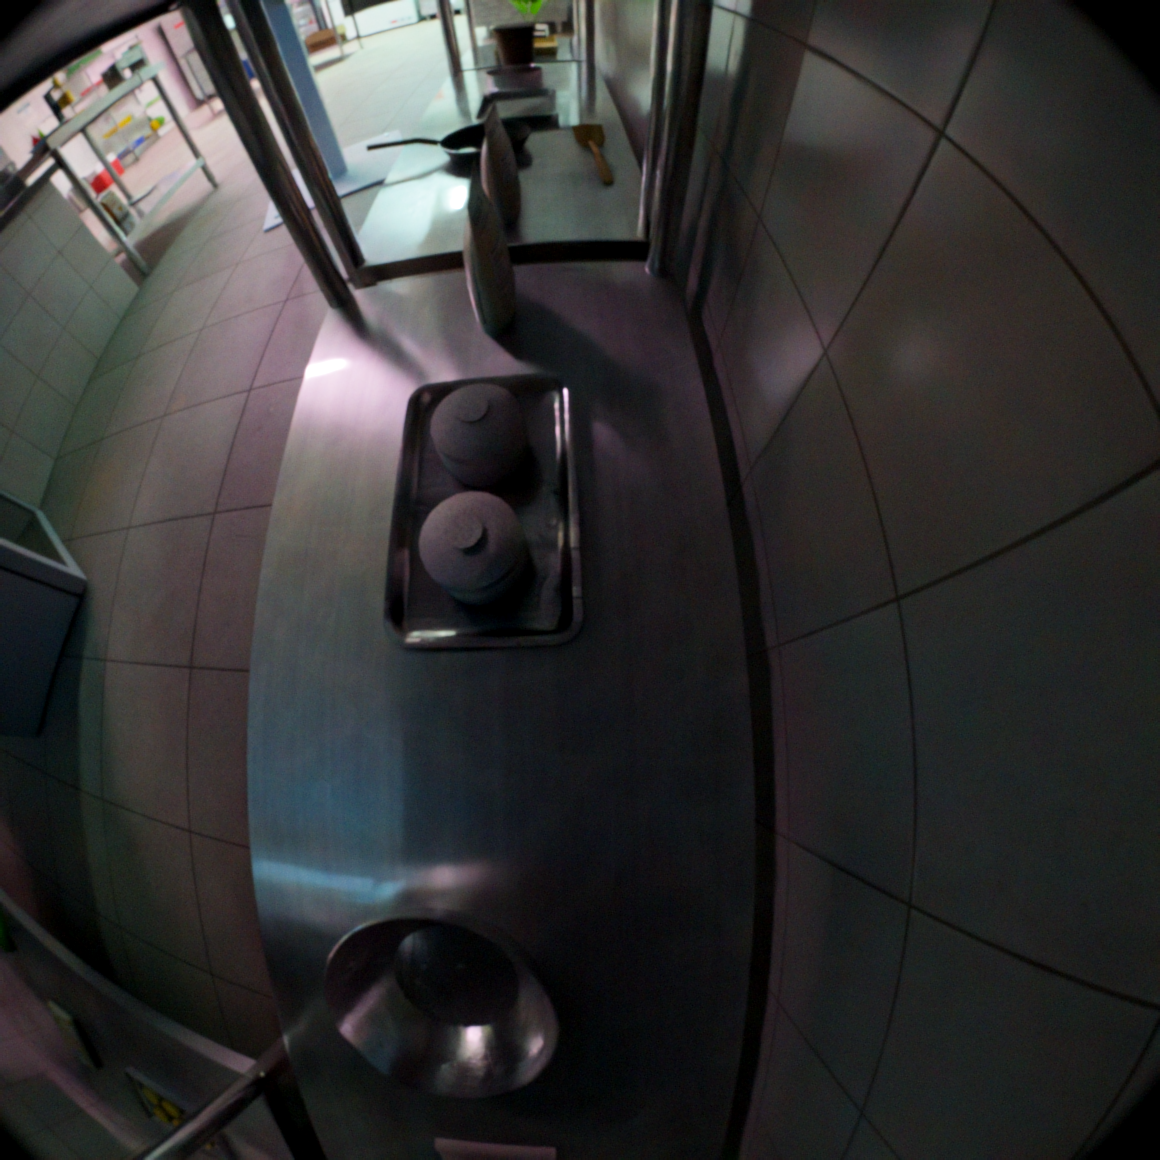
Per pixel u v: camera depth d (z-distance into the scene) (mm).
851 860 271
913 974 166
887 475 248
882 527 259
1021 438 135
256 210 1099
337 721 437
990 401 150
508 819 406
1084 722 101
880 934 213
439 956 364
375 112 1324
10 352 578
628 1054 326
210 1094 272
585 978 357
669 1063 318
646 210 560
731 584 458
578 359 543
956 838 169
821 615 349
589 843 397
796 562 394
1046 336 105
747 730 418
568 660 445
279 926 373
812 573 364
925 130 116
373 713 438
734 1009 335
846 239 232
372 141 1164
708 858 387
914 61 88
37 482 789
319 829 406
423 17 2662
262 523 728
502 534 396
